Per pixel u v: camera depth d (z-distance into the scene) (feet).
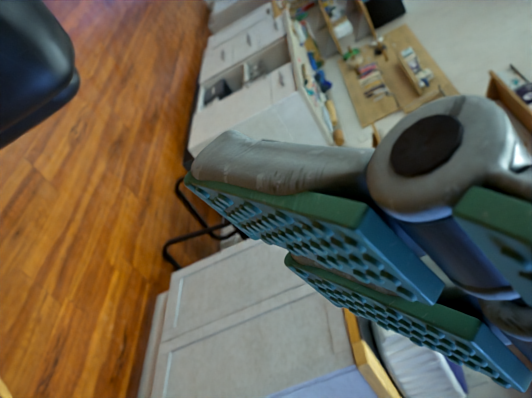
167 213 9.370
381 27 14.921
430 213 0.179
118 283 7.152
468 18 12.739
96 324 6.407
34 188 6.442
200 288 7.080
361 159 0.216
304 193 0.228
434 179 0.178
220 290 6.828
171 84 12.474
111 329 6.621
